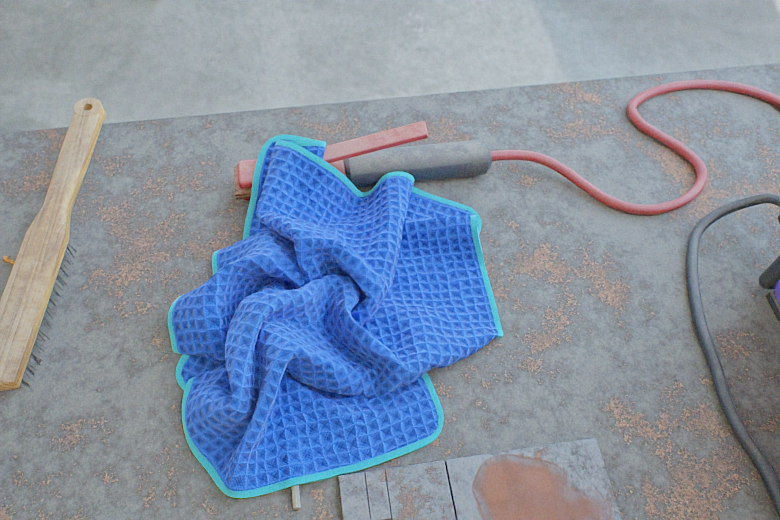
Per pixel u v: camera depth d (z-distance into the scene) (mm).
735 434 479
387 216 536
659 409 491
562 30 2004
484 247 564
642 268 557
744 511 454
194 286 537
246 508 446
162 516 442
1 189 584
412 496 447
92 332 512
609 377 504
